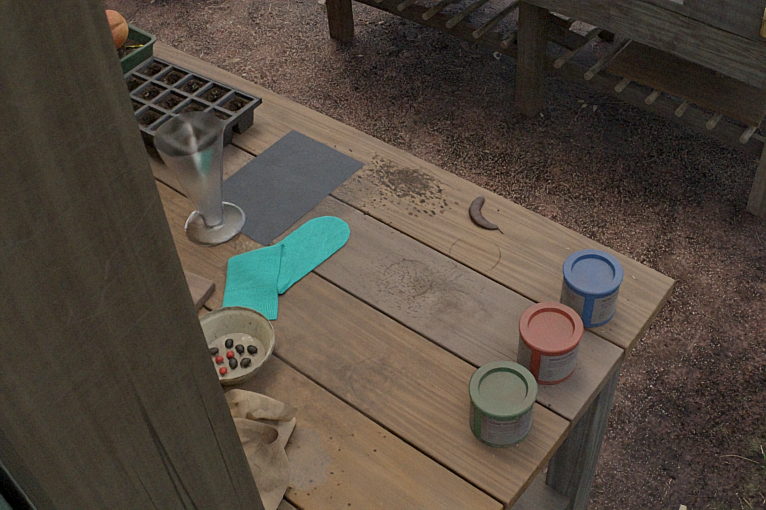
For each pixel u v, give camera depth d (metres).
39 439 0.284
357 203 1.382
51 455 0.292
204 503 0.387
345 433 1.084
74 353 0.281
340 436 1.081
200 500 0.383
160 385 0.326
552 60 2.733
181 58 1.726
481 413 1.020
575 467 1.498
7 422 0.269
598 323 1.172
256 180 1.435
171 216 1.390
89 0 0.228
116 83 0.249
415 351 1.168
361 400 1.116
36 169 0.238
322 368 1.158
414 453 1.057
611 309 1.163
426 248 1.302
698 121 2.494
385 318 1.212
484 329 1.187
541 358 1.079
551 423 1.073
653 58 2.610
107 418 0.309
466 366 1.145
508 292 1.231
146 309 0.302
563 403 1.093
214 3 3.544
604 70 3.020
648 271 1.241
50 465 0.293
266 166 1.459
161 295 0.305
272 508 0.999
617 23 2.362
